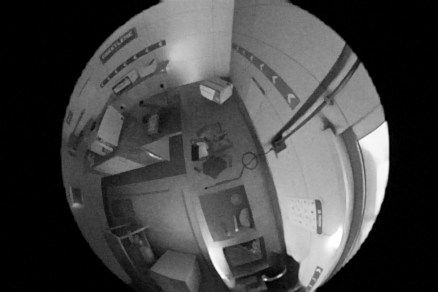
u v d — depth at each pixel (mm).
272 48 268
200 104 1003
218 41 555
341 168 156
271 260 515
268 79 430
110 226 941
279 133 509
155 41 331
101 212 864
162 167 1664
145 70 454
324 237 174
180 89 1026
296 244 368
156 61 553
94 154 715
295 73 249
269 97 492
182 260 921
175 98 1041
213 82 901
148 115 890
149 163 1478
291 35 126
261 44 310
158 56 510
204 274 964
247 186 760
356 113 78
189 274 613
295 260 312
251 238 619
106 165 909
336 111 153
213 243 601
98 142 509
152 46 366
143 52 371
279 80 355
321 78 153
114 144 751
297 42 134
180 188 1567
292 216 459
